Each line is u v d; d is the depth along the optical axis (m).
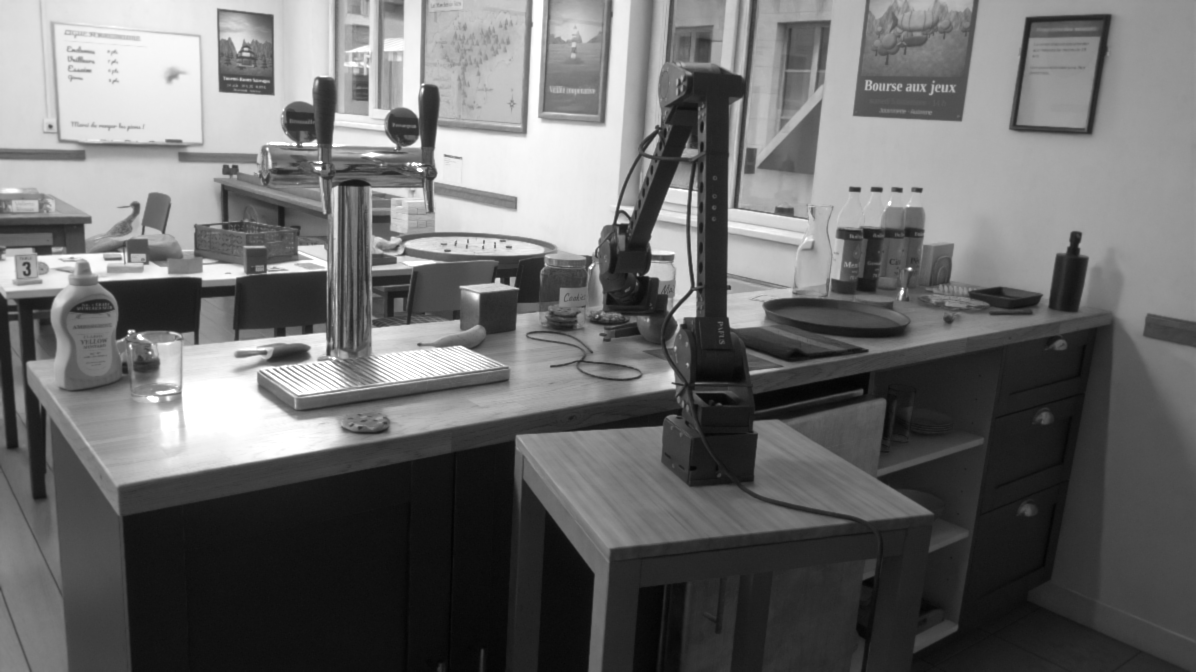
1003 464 2.565
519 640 1.424
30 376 1.543
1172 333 2.588
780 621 1.945
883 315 2.384
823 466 1.335
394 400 1.484
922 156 3.142
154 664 1.205
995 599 2.696
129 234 3.460
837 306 2.459
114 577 1.213
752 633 1.573
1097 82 2.674
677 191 4.205
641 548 1.054
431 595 1.454
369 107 6.448
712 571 1.097
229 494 1.188
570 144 4.602
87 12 6.400
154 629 1.195
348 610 1.377
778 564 1.127
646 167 4.348
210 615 1.246
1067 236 2.797
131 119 6.698
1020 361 2.500
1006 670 2.590
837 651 2.109
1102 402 2.763
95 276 1.429
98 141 6.542
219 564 1.239
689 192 1.303
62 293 1.412
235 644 1.277
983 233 3.001
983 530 2.557
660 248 4.174
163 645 1.207
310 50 6.868
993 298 2.649
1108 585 2.797
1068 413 2.735
